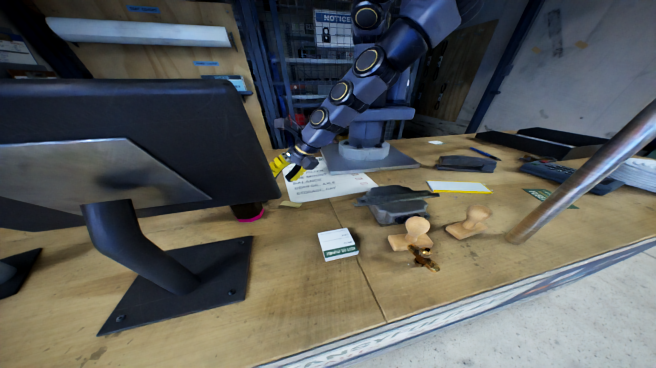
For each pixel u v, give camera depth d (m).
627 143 0.180
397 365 0.763
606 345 0.819
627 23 1.244
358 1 0.309
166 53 1.186
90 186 0.155
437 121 2.933
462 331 0.866
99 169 0.140
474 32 2.055
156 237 0.316
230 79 1.276
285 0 2.547
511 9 1.793
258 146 0.161
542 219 0.259
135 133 0.121
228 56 1.272
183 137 0.133
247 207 0.327
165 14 1.080
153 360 0.177
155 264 0.183
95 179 0.149
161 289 0.233
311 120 0.302
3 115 0.095
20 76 0.884
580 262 0.279
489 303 0.437
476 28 2.104
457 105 2.529
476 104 2.301
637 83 1.256
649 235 0.318
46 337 0.193
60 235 0.321
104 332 0.193
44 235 0.321
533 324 0.891
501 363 0.768
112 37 1.014
